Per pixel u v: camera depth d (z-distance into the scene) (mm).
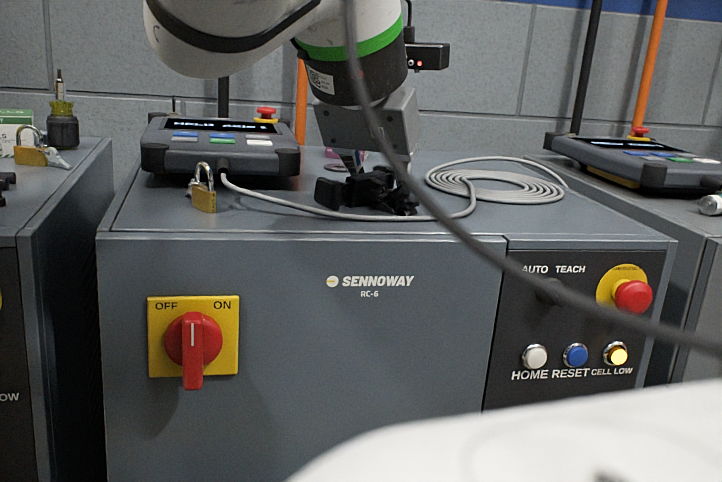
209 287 609
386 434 131
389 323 662
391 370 681
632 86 1250
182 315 604
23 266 567
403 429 134
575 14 1180
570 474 109
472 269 662
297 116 1099
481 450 116
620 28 1207
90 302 840
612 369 743
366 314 653
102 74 1046
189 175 769
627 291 678
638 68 1241
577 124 1210
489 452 115
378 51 588
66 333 702
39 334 592
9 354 589
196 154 735
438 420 715
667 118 1289
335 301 641
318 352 656
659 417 132
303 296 632
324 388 671
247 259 608
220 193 741
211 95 1092
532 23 1169
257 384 653
